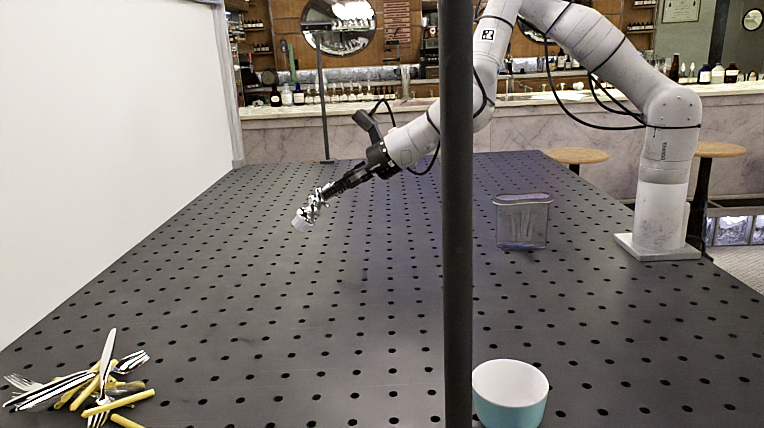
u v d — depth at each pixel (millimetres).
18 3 916
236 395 695
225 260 1160
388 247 1183
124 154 1256
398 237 1242
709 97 3077
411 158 969
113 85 1221
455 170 275
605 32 970
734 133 3152
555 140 3194
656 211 1026
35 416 675
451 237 288
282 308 926
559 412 634
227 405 676
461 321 303
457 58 256
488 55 935
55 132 1000
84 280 1070
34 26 955
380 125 3193
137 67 1344
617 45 974
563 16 994
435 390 682
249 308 935
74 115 1063
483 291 947
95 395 683
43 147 963
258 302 954
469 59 259
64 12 1047
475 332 814
